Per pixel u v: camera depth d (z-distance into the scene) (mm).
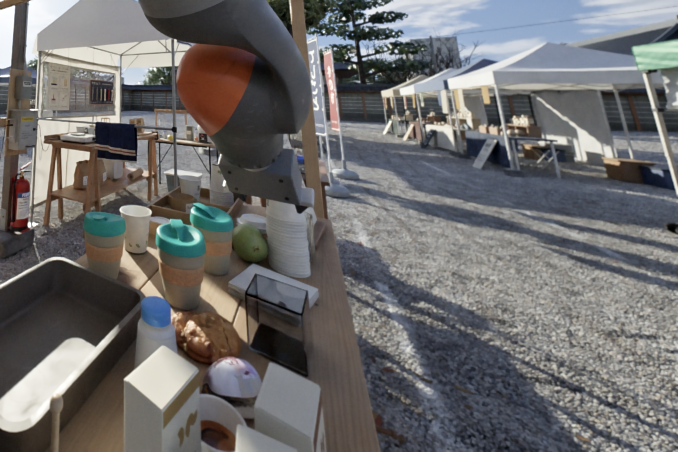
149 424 258
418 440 1180
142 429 262
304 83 379
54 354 456
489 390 1418
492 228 3330
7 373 423
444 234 3135
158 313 394
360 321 1828
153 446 253
